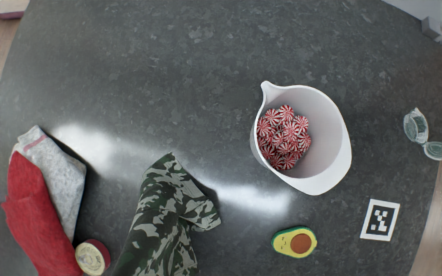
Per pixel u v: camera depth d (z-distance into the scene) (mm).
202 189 471
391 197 468
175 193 395
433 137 474
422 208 466
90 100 480
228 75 481
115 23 489
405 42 485
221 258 464
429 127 475
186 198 407
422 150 472
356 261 461
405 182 469
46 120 479
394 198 468
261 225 467
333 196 469
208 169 473
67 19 492
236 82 481
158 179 411
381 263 460
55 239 384
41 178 377
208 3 490
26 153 422
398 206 466
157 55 484
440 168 1224
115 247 465
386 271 459
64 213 406
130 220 468
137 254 240
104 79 482
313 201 469
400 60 483
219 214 468
